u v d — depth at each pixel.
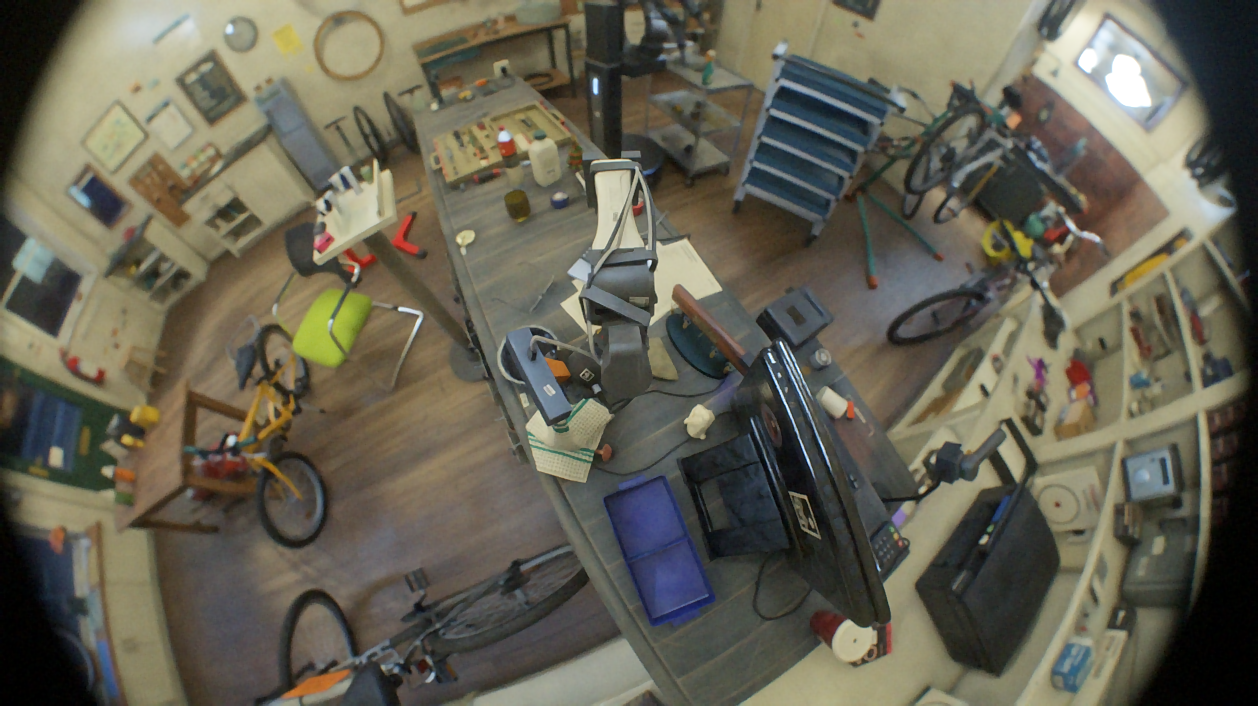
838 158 1.499
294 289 2.055
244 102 1.596
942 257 2.087
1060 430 0.671
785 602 0.553
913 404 1.556
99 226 1.027
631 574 0.562
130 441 0.672
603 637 1.164
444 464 1.514
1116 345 0.671
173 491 0.702
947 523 0.634
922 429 1.153
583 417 0.738
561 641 1.153
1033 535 0.431
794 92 1.601
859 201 2.214
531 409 0.760
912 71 1.752
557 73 3.053
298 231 1.175
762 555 0.605
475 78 2.845
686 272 0.930
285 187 2.199
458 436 1.580
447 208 1.088
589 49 1.480
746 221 2.229
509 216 1.047
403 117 2.765
